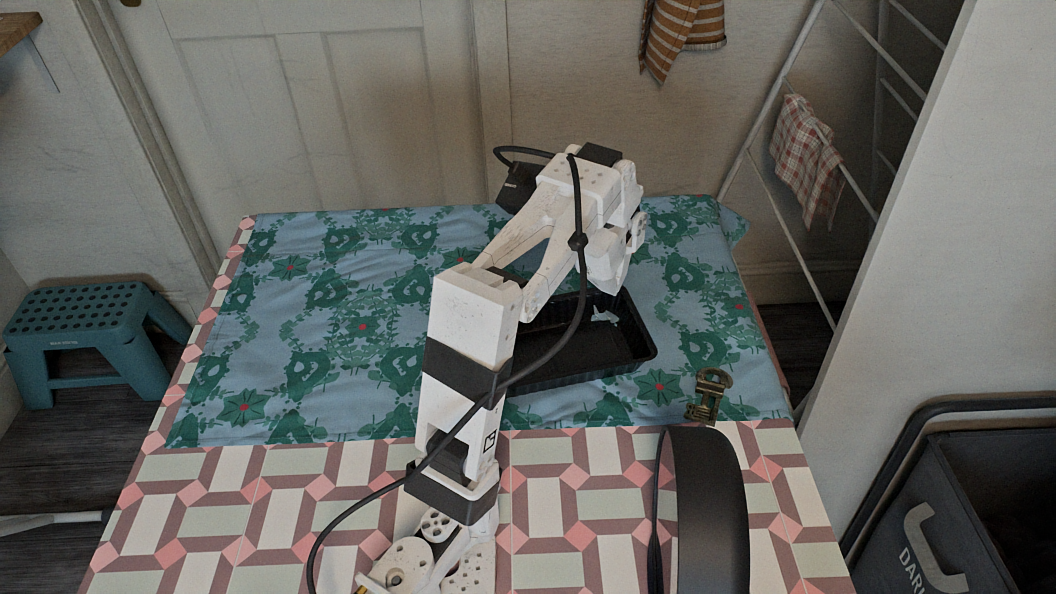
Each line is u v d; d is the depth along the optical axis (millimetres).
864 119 1621
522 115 1586
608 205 494
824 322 1940
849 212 1804
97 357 1943
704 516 417
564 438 640
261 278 816
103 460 1694
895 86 1566
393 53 1566
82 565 1501
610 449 630
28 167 1641
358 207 1847
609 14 1436
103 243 1800
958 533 955
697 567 410
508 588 541
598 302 740
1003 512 1163
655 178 1714
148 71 1575
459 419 457
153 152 1644
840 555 551
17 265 1841
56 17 1393
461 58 1576
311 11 1495
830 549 555
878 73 1387
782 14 1447
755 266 1908
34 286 1892
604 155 512
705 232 845
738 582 408
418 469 438
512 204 586
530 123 1601
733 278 782
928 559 986
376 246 852
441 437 478
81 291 1790
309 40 1538
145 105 1596
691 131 1628
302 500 603
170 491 615
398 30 1535
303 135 1700
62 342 1694
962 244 812
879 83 1400
